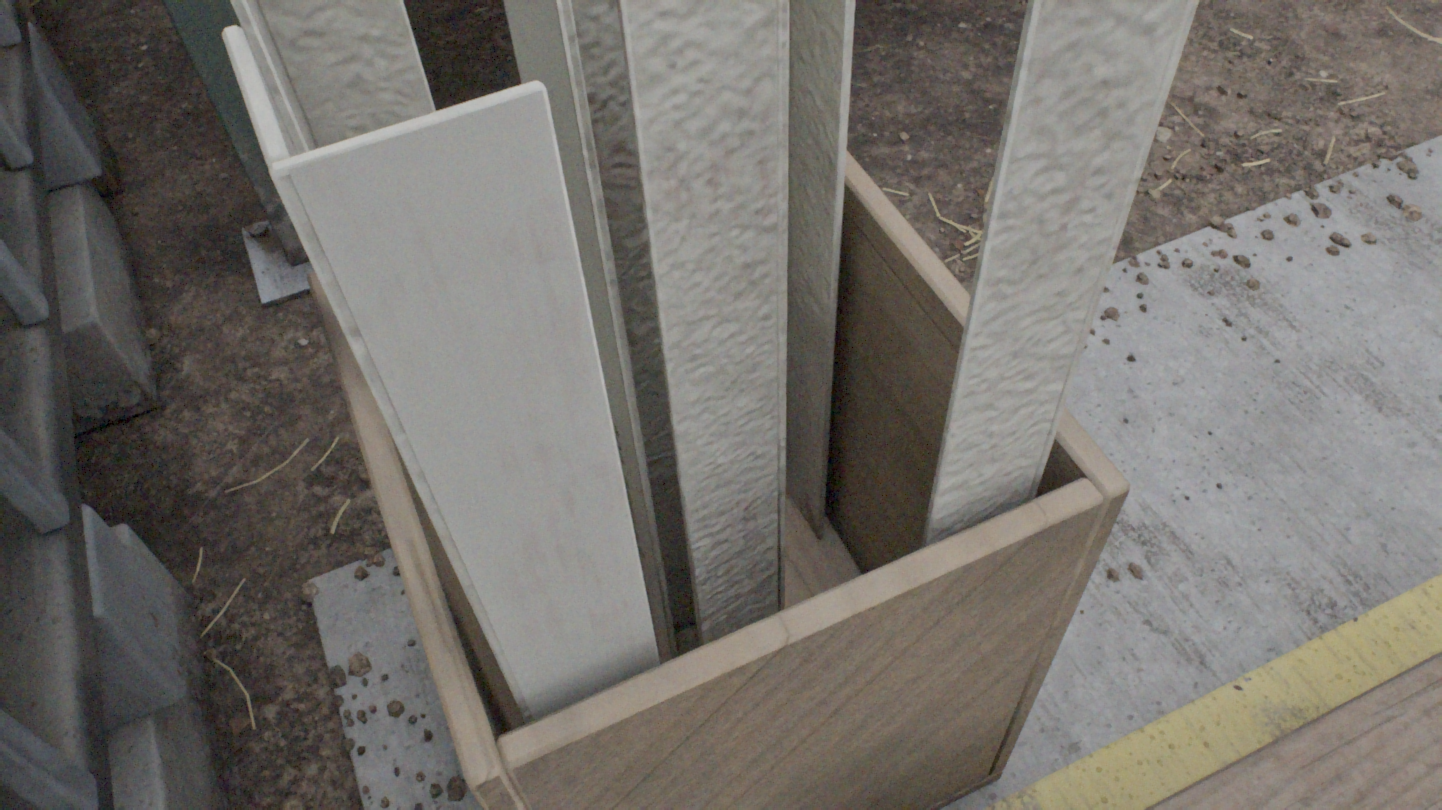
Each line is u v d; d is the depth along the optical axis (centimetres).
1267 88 101.5
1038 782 62.7
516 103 19.7
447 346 23.2
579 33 34.8
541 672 35.1
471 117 19.5
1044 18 23.5
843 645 38.5
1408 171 92.7
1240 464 75.5
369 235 20.3
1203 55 105.1
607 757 36.7
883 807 56.4
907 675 43.5
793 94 48.7
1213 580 70.1
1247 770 48.4
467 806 63.2
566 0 28.5
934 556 37.9
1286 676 65.9
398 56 39.8
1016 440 37.6
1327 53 104.5
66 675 44.9
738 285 36.5
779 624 36.6
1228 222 90.2
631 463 45.9
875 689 43.1
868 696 43.3
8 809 41.4
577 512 29.6
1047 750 63.8
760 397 41.8
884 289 50.6
